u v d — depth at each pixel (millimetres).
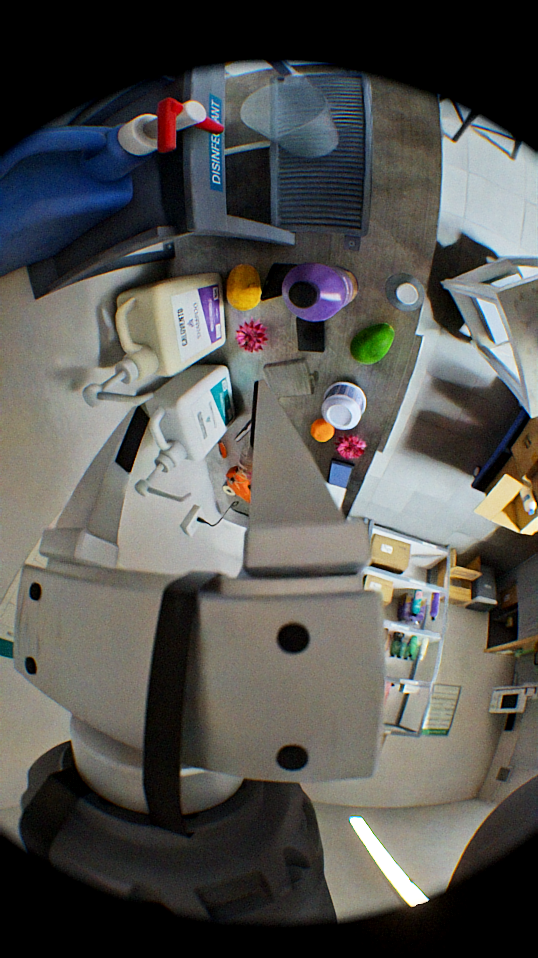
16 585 316
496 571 1948
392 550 2064
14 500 303
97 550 72
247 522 1241
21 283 154
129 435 93
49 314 241
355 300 363
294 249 318
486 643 1676
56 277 192
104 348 397
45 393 311
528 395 390
